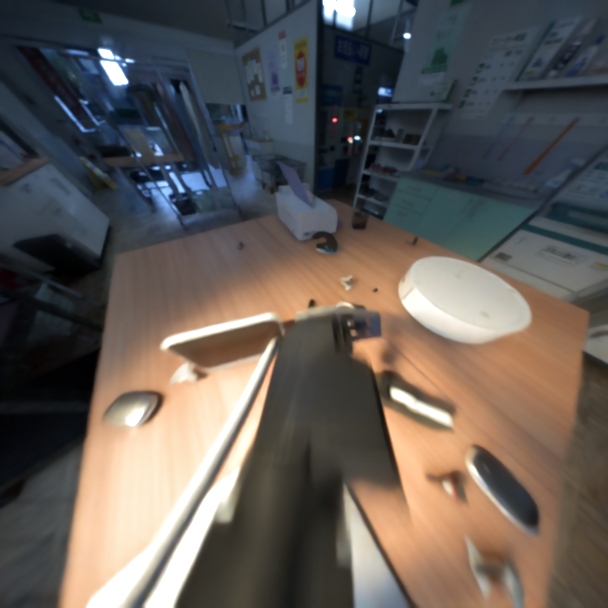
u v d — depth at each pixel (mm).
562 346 459
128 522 250
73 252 1583
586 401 1020
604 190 1019
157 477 282
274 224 943
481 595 216
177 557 224
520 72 1108
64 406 596
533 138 1223
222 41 4272
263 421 67
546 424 340
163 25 3682
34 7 2921
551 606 586
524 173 1301
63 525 683
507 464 299
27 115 2776
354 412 58
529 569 230
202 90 4627
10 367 520
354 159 3571
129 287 585
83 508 258
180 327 479
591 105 1016
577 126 1078
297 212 703
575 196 1104
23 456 686
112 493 269
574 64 964
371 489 51
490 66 1224
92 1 2935
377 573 219
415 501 269
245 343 336
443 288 480
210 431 324
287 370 91
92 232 1894
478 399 368
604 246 912
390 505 55
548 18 999
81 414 785
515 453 310
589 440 895
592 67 932
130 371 396
